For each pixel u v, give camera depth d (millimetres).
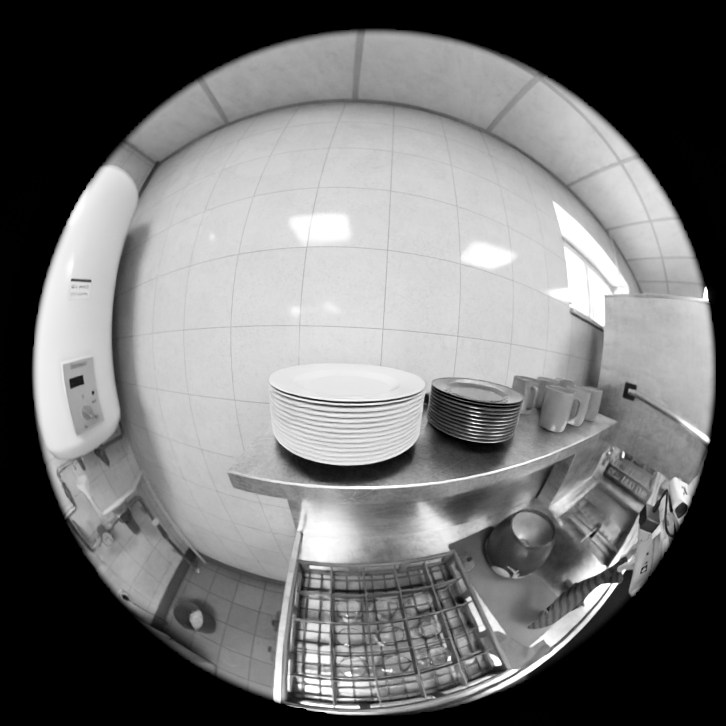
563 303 503
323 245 409
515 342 507
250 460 212
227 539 572
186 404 440
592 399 322
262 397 464
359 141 333
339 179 368
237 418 467
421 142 345
